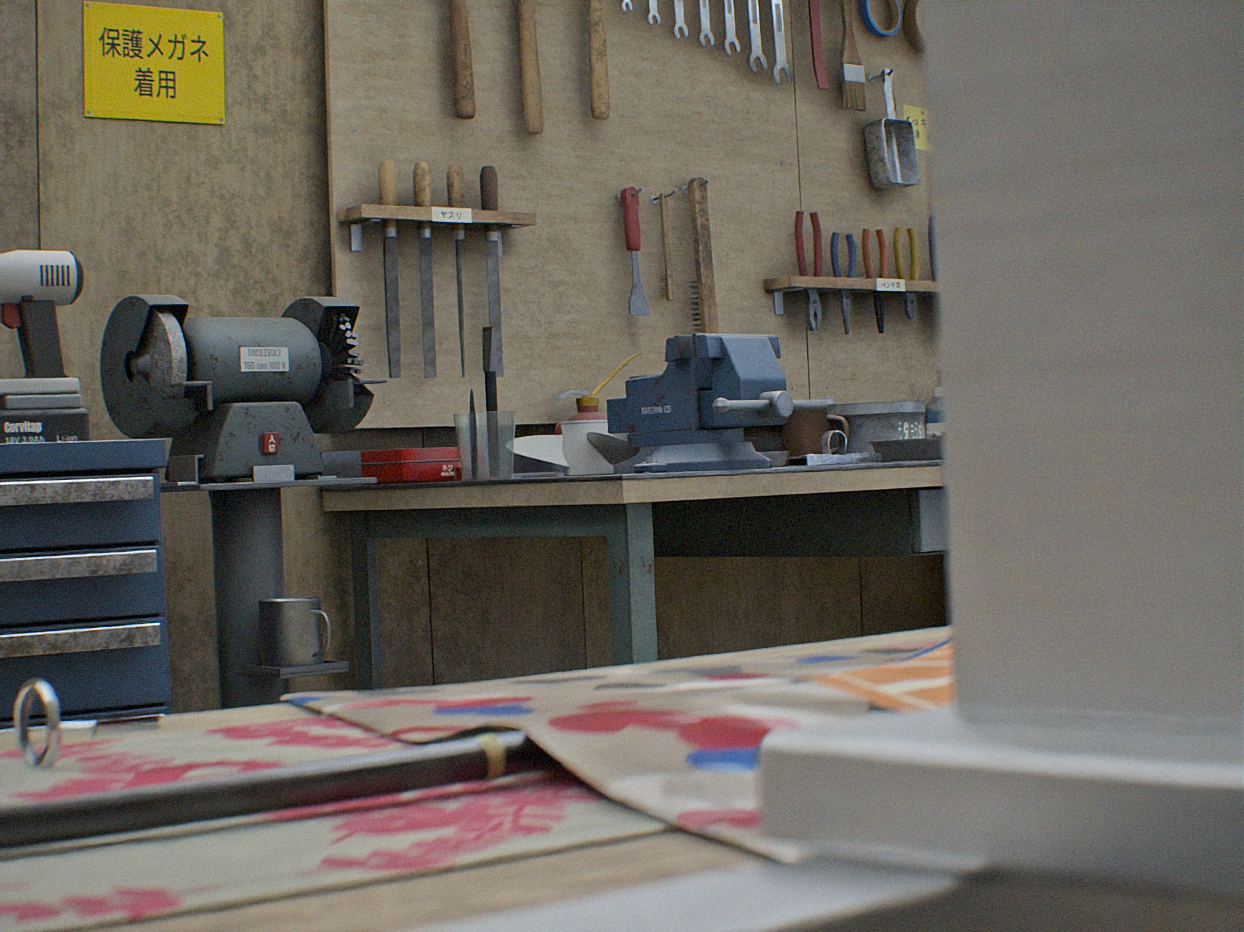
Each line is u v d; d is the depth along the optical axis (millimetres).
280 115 3138
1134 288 181
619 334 3479
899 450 3412
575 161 3430
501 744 372
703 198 3551
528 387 3360
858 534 3123
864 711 400
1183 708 178
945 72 195
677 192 3565
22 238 2873
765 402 2735
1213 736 173
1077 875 166
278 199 3133
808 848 188
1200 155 175
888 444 3427
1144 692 181
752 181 3673
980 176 193
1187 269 176
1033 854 169
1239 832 154
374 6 3193
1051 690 189
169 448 3012
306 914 273
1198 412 176
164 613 2489
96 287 2944
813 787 187
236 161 3090
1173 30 176
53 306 2494
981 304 193
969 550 195
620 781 349
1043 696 189
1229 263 173
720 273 3621
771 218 3699
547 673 3425
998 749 173
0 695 2334
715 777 353
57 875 300
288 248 3143
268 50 3126
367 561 3124
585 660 3478
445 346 3263
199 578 3037
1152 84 178
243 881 293
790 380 3717
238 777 340
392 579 3245
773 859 299
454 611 3315
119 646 2393
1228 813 155
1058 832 167
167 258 3016
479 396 3300
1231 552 174
